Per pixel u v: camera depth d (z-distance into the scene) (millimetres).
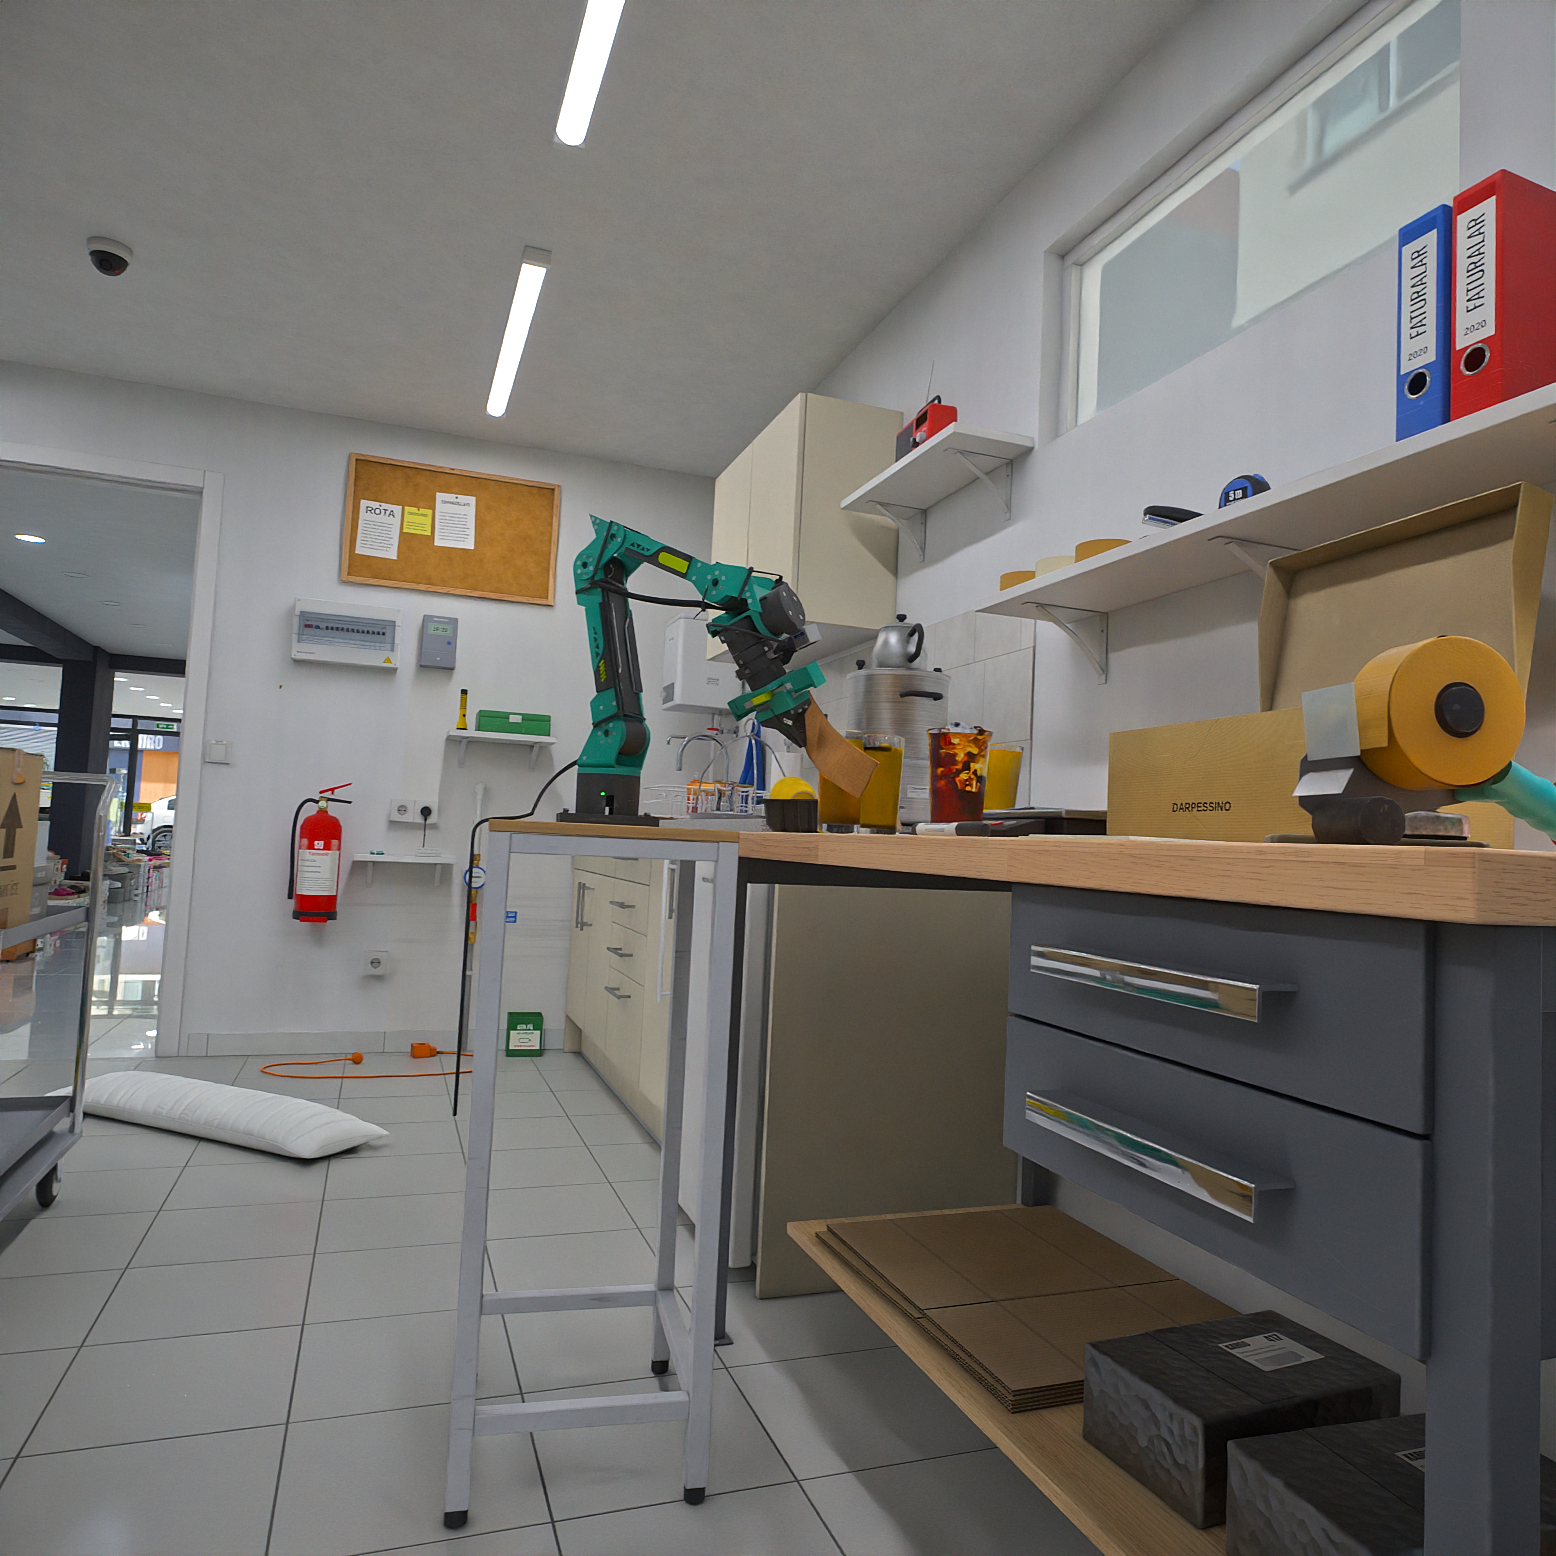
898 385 3097
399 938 4190
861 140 2411
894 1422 1650
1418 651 751
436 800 4258
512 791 4360
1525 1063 602
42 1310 1885
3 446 3797
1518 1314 592
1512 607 1112
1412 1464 1061
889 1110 2180
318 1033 4069
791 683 1492
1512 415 1129
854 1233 1864
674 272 3012
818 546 2940
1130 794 1316
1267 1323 1374
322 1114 2853
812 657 3489
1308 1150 693
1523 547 1118
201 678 3980
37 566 7066
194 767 3960
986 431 2359
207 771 3986
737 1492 1454
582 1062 4134
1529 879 581
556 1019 4383
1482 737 755
